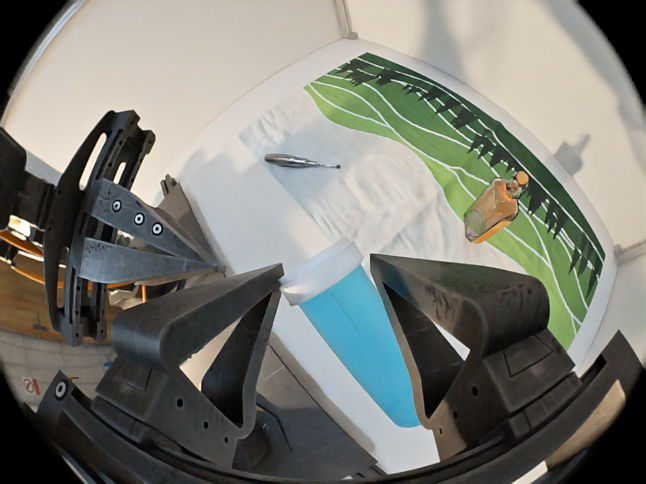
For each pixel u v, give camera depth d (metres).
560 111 0.253
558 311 0.271
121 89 0.340
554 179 0.345
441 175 0.419
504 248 0.347
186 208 0.488
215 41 0.432
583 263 0.270
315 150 0.503
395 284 0.072
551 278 0.297
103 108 0.332
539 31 0.142
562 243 0.305
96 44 0.172
